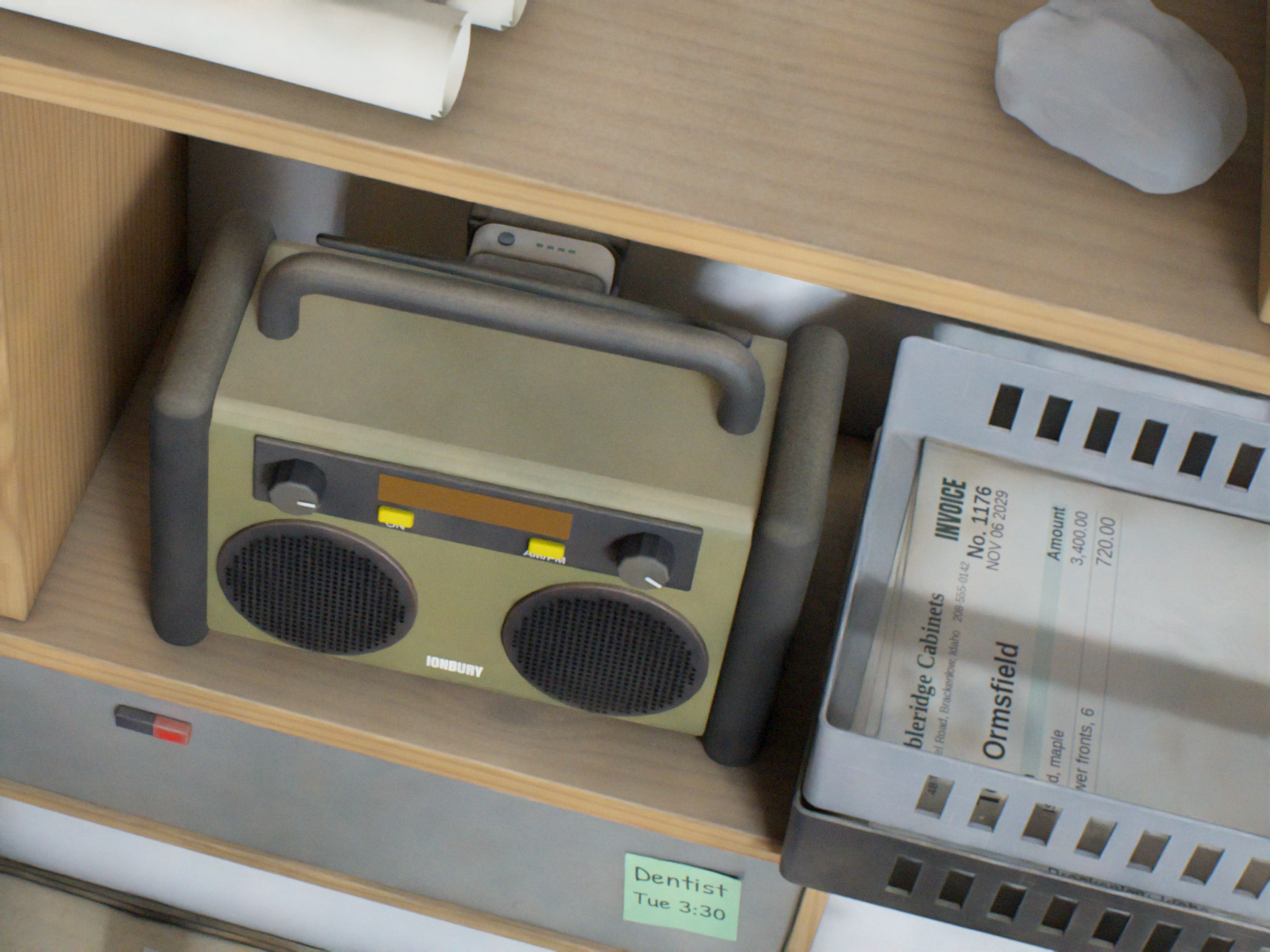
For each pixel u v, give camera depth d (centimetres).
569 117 106.5
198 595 132.7
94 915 202.6
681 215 103.3
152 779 189.7
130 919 202.5
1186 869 120.7
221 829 191.7
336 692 134.9
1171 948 122.7
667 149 105.5
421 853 186.3
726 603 124.0
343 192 145.5
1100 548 132.7
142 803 192.3
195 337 125.6
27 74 108.2
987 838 120.8
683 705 130.2
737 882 176.9
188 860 198.2
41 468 132.9
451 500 123.2
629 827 176.8
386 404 124.2
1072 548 132.7
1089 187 104.8
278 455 123.9
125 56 108.2
